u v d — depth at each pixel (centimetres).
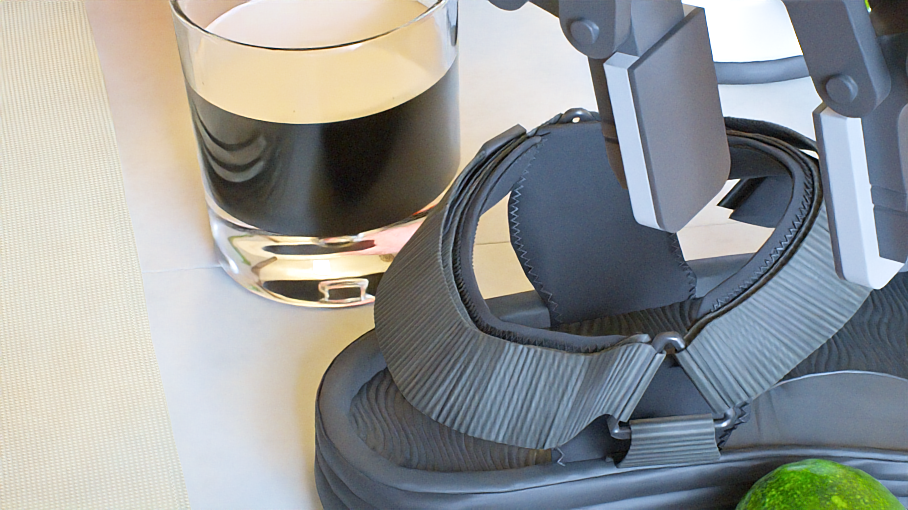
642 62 45.4
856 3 41.3
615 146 47.4
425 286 65.7
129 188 82.0
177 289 77.5
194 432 72.1
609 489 64.8
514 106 84.6
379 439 67.0
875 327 70.0
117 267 73.0
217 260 78.6
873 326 70.0
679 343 61.7
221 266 78.4
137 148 83.8
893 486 65.4
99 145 78.1
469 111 84.5
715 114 47.6
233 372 74.1
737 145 66.2
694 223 78.7
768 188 70.2
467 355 63.4
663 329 70.0
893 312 70.5
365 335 69.8
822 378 68.2
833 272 62.8
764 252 62.5
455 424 63.4
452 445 66.6
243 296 77.0
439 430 67.2
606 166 70.4
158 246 79.4
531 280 70.4
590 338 62.7
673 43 46.0
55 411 67.9
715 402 62.2
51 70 81.9
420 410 63.9
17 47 83.1
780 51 84.3
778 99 84.0
